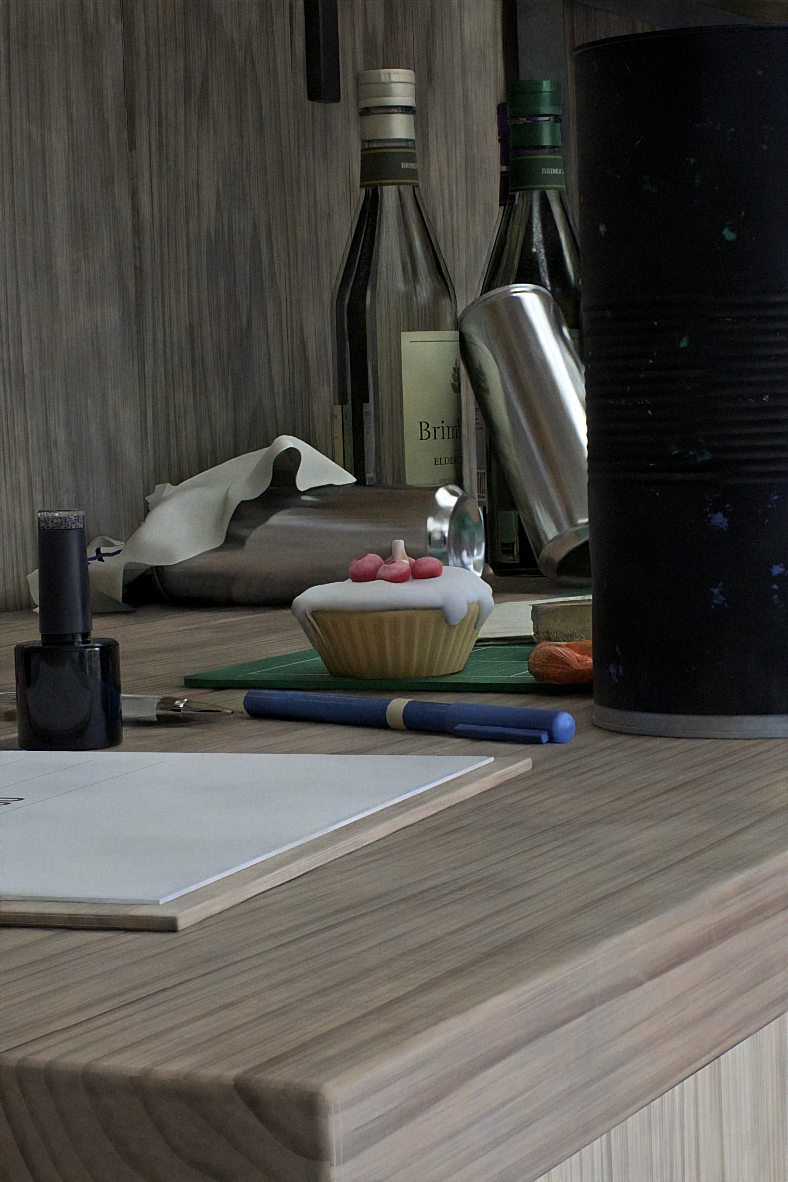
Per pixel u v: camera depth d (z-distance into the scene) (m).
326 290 1.747
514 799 0.700
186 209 1.594
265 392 1.677
